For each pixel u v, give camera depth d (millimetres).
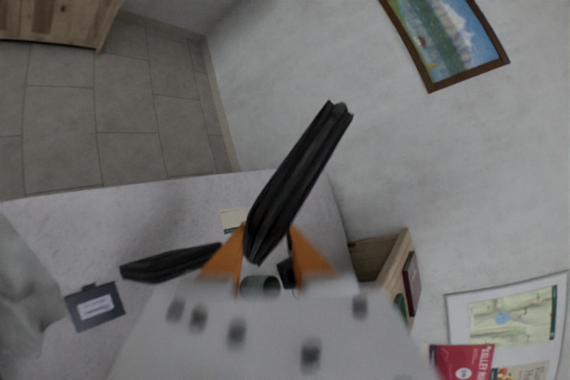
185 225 581
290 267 805
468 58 789
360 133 1190
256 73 1549
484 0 670
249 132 1655
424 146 1003
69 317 315
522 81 664
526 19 572
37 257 303
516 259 766
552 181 640
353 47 1127
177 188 591
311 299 84
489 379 799
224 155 1771
